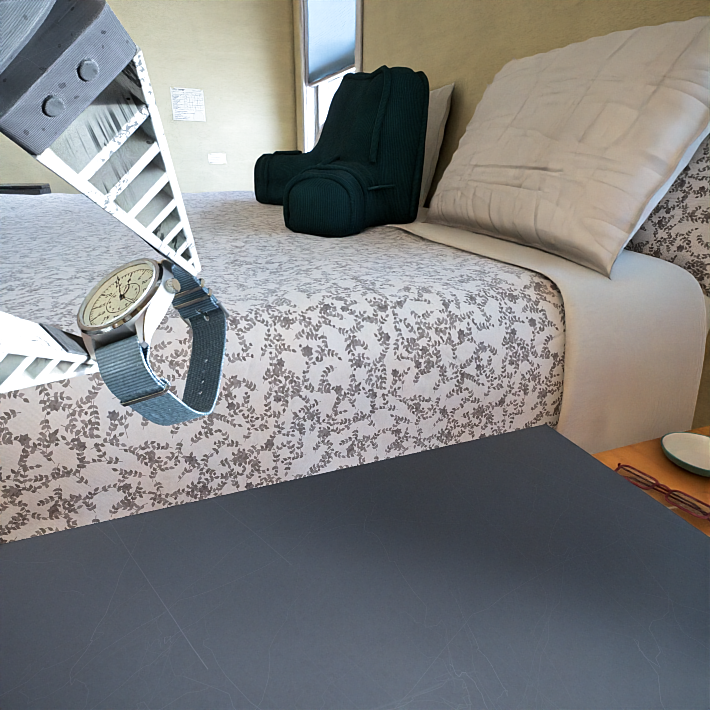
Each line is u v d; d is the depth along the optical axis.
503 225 0.957
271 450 0.572
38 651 0.216
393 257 0.868
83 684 0.203
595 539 0.283
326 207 1.016
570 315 0.685
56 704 0.196
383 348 0.610
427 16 1.784
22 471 0.485
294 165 1.561
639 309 0.728
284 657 0.215
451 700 0.198
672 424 0.803
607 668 0.212
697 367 0.794
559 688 0.203
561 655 0.217
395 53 2.048
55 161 0.112
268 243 0.988
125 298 0.190
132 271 0.203
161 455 0.528
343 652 0.217
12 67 0.097
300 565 0.263
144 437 0.519
